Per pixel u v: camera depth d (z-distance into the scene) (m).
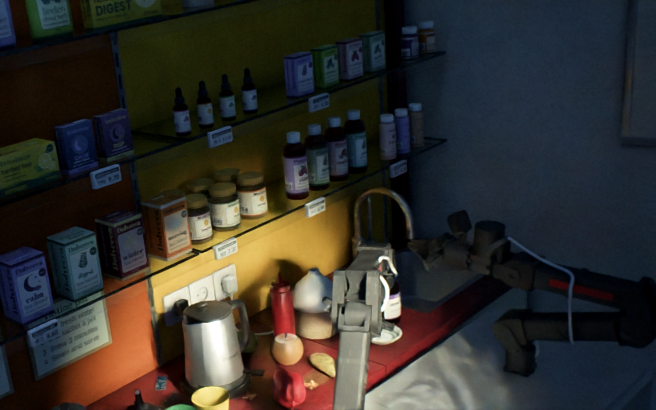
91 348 1.956
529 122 2.335
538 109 2.304
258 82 2.183
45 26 1.527
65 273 1.670
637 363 1.831
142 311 2.053
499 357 1.925
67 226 1.858
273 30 2.187
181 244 1.846
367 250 1.766
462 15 2.381
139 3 1.657
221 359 1.920
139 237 1.764
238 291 2.275
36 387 1.879
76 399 1.963
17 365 1.835
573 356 1.890
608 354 1.880
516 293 2.434
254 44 2.149
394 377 1.900
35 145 1.563
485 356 1.937
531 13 2.235
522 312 1.840
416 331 2.132
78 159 1.625
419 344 2.079
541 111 2.299
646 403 1.881
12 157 1.524
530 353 1.822
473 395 1.794
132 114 1.925
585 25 2.143
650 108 2.081
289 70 2.014
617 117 2.156
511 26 2.286
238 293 2.276
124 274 1.755
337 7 2.342
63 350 1.902
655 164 2.124
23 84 1.722
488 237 1.784
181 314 2.097
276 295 2.075
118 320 2.006
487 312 2.136
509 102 2.359
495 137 2.424
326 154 2.133
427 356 1.969
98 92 1.850
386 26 2.500
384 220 2.680
